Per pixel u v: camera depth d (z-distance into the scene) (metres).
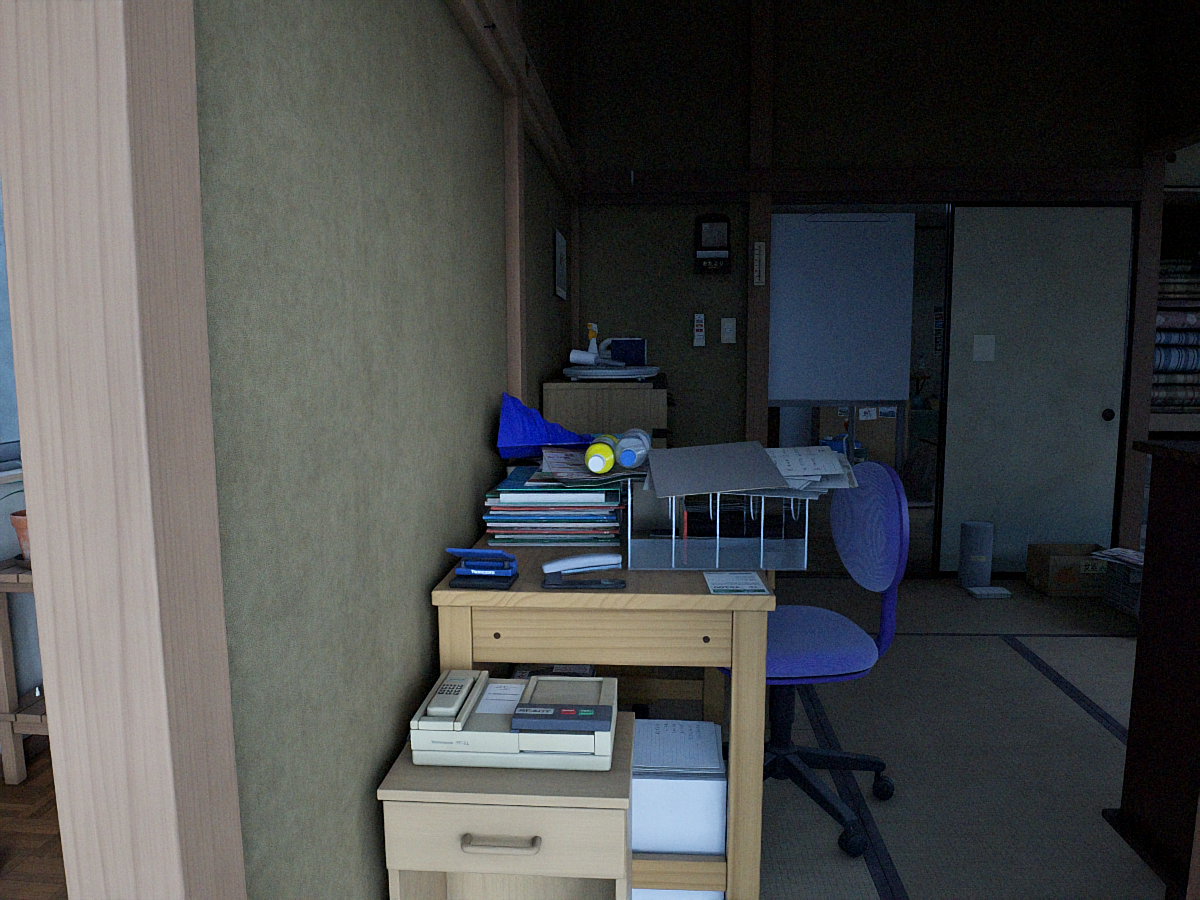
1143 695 1.561
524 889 1.557
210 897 0.739
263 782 0.928
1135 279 4.027
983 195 4.019
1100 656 3.147
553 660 1.555
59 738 0.685
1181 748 1.439
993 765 2.334
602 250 4.209
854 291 4.618
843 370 4.675
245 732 0.888
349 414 1.193
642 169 4.147
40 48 0.615
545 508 1.854
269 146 0.936
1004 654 3.184
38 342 0.644
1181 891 1.383
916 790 2.209
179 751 0.694
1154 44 3.855
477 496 2.047
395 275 1.397
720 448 1.783
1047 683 2.901
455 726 1.295
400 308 1.426
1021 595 3.941
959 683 2.915
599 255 4.213
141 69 0.634
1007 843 1.959
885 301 4.612
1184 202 3.997
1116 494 4.173
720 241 4.154
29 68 0.618
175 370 0.689
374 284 1.294
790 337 4.674
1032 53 3.954
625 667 2.593
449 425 1.769
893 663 3.110
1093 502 4.187
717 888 1.590
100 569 0.664
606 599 1.518
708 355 4.238
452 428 1.795
